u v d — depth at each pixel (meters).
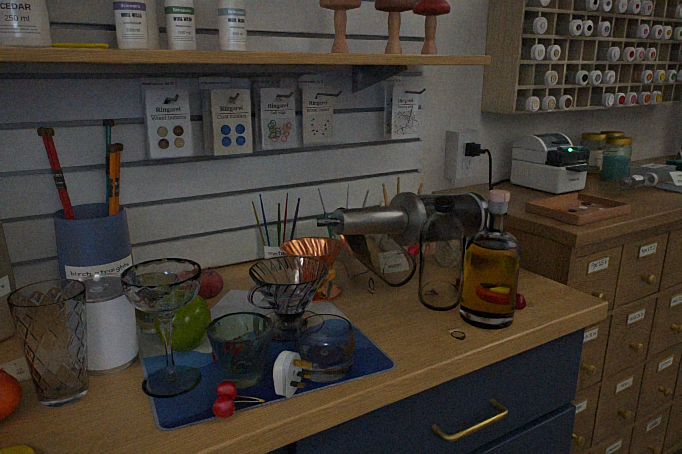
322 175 1.136
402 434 0.748
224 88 0.951
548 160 1.295
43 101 0.835
